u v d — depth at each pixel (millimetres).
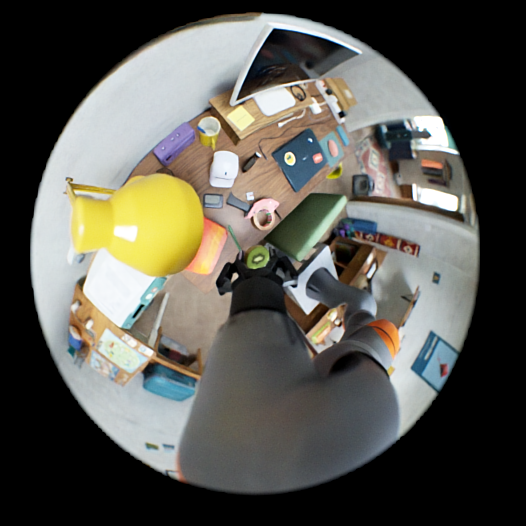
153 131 321
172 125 377
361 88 492
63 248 195
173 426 682
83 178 170
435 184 1239
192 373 1160
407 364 537
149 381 780
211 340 1622
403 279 1052
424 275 842
